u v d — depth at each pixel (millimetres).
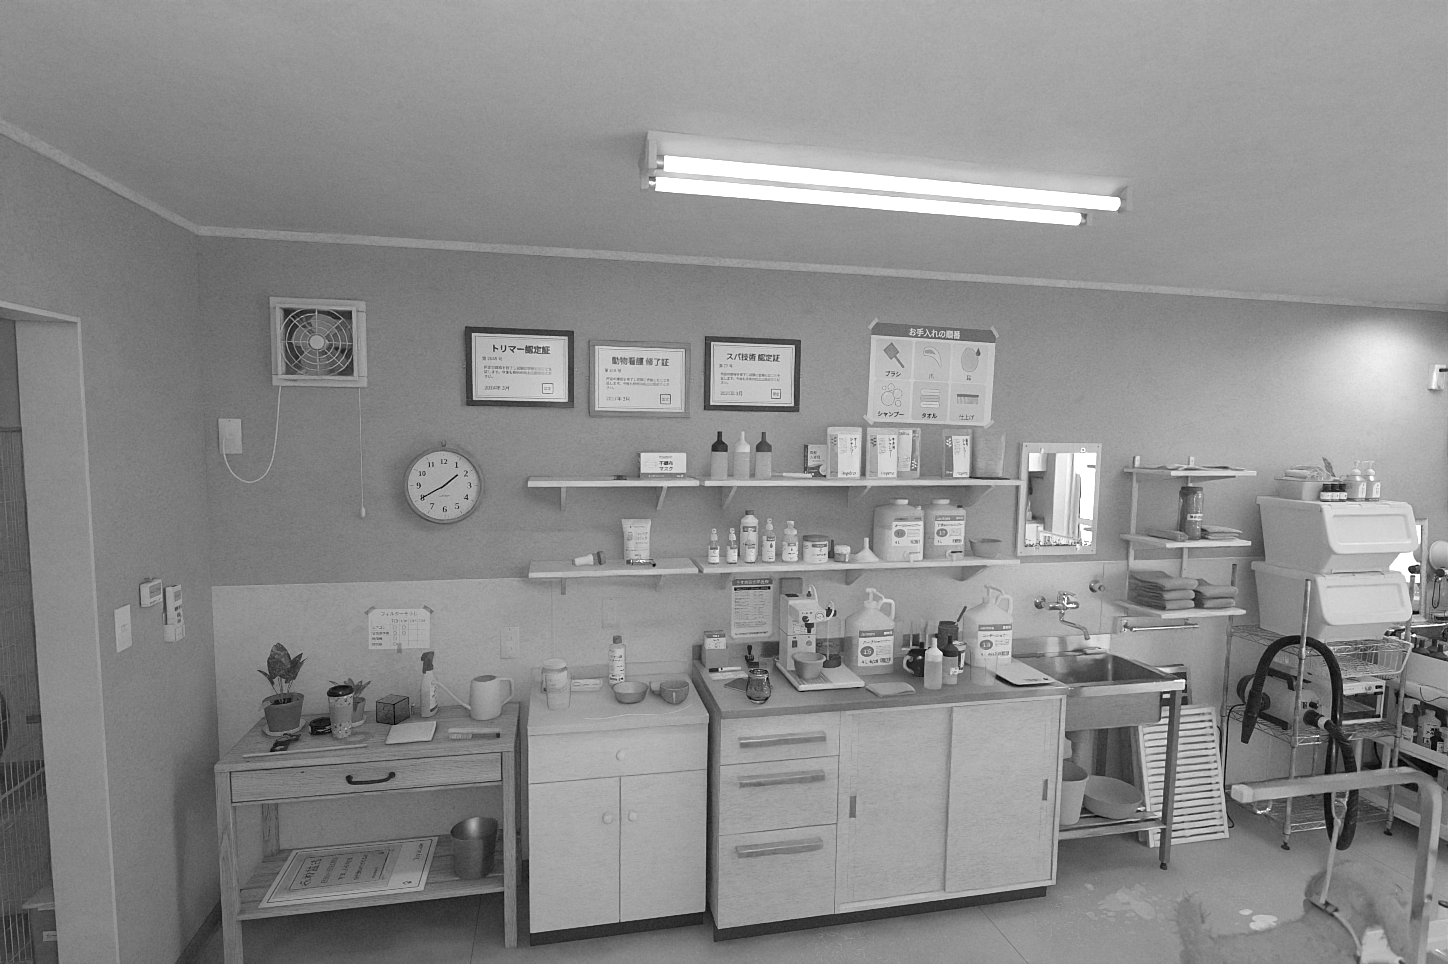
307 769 2381
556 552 2877
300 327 2776
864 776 2654
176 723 2383
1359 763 3537
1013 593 3318
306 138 1722
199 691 2538
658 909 2616
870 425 3105
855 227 2431
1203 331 3410
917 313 3106
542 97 1488
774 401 3002
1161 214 2228
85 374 1930
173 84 1448
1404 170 1818
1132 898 2892
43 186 1772
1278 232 2405
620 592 2944
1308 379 3559
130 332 2136
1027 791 2786
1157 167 1830
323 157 1846
